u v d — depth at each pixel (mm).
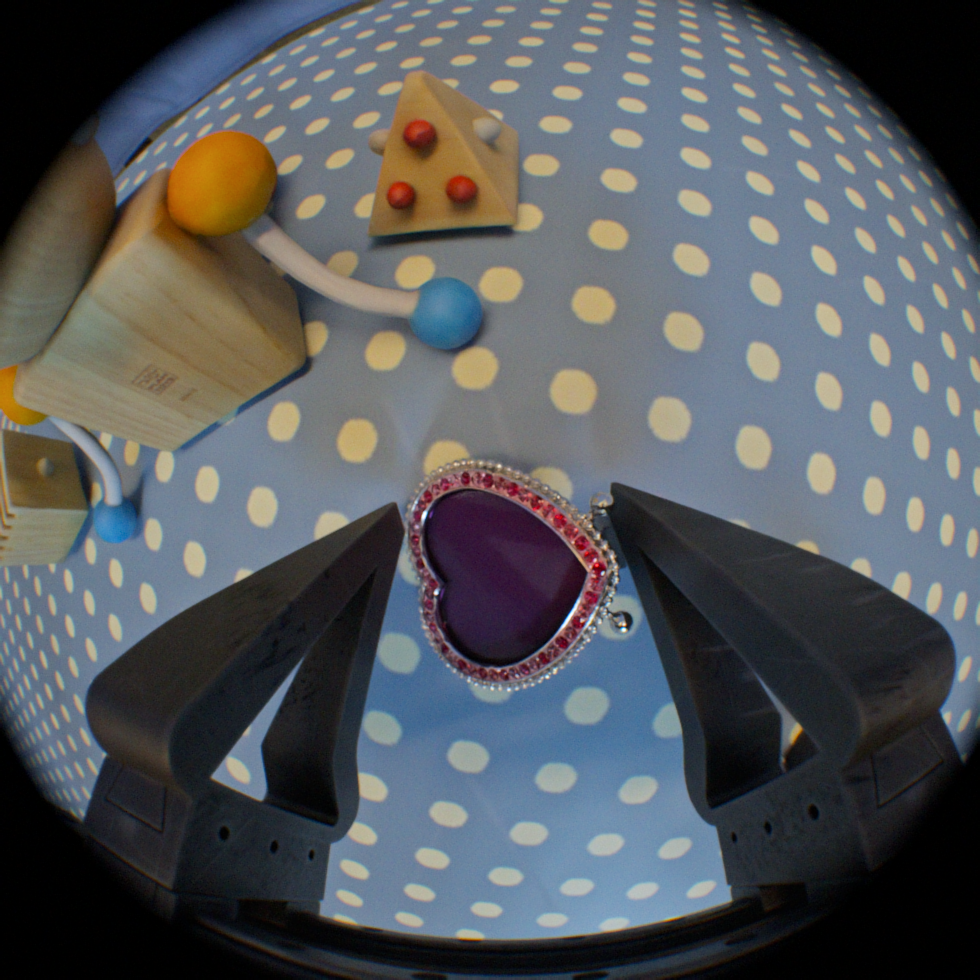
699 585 55
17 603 141
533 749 104
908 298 95
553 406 109
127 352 67
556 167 113
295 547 114
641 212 109
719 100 108
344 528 80
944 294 92
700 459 104
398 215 102
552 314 110
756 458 102
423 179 91
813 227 102
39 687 136
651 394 106
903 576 92
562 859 100
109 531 105
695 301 106
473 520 96
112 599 124
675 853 95
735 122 107
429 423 112
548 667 86
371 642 78
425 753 107
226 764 114
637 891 95
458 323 95
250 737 113
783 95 104
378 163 120
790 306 102
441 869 104
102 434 129
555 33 118
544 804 102
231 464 118
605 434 107
